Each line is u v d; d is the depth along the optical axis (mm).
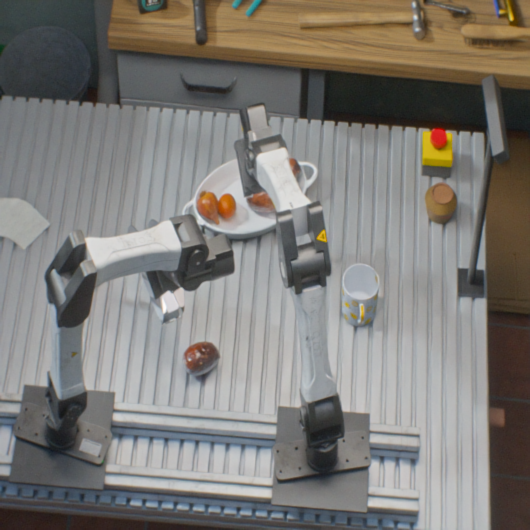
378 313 3542
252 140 3304
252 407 3412
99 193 3704
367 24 3936
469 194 3718
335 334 3512
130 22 3928
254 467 3337
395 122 4958
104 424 3330
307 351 3145
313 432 3235
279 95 4043
